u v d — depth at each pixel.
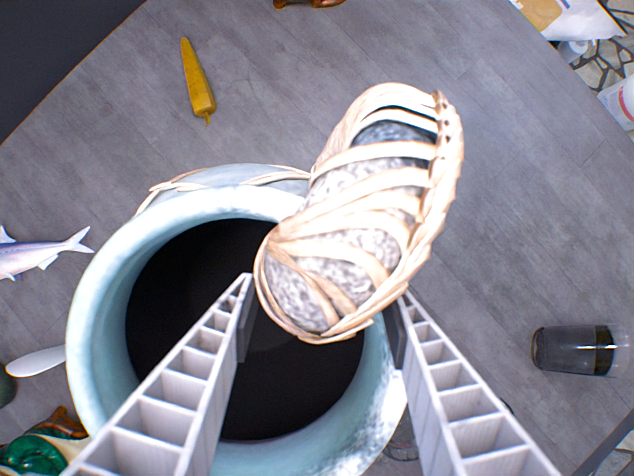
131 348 0.275
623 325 0.670
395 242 0.111
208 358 0.102
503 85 0.666
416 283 0.660
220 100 0.654
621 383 0.669
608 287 0.669
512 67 0.667
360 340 0.301
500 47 0.666
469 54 0.665
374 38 0.661
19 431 0.641
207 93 0.626
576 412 0.667
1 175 0.643
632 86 1.203
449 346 0.112
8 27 0.481
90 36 0.618
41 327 0.644
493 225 0.664
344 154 0.115
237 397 0.309
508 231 0.665
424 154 0.115
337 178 0.113
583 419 0.667
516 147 0.666
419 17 0.663
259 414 0.298
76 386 0.167
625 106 1.244
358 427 0.191
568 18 0.828
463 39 0.665
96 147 0.648
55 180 0.646
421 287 0.661
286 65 0.657
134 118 0.650
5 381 0.606
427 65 0.663
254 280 0.144
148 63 0.651
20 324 0.643
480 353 0.663
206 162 0.653
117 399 0.184
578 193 0.669
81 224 0.647
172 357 0.100
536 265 0.666
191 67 0.629
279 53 0.657
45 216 0.645
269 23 0.657
